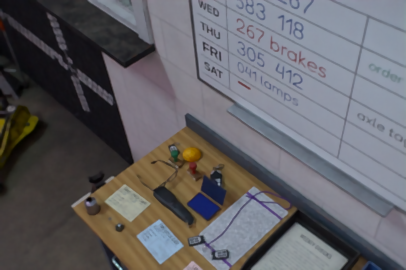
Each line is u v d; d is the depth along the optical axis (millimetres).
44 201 3075
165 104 2279
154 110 2419
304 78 1406
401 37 1091
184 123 2242
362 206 1586
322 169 1551
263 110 1657
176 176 1984
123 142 3048
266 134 1664
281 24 1349
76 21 2146
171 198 1875
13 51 3547
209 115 2013
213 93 1884
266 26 1400
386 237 1588
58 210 3023
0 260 2825
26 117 3429
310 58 1340
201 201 1881
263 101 1627
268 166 1890
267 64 1496
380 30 1120
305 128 1539
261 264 1685
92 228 1851
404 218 1467
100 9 2197
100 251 2815
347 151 1451
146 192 1941
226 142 1997
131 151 3076
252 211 1846
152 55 2088
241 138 1922
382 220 1551
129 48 1999
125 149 3100
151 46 2005
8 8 3204
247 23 1456
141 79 2320
